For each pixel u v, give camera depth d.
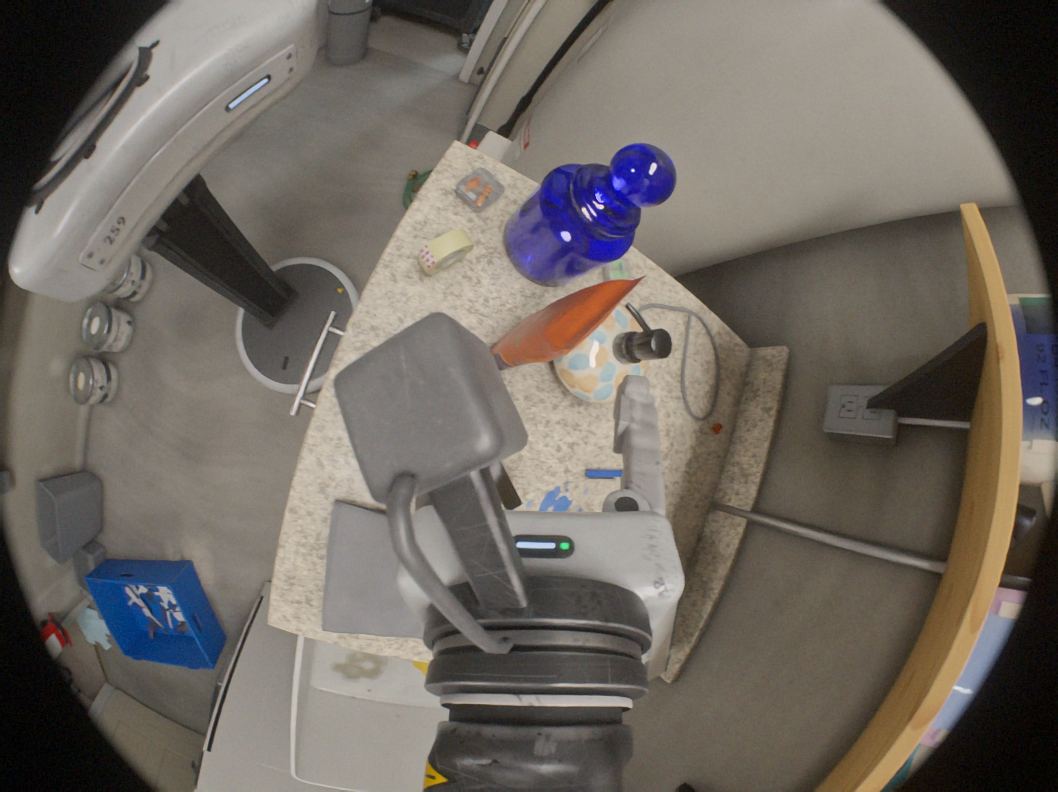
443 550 0.095
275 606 0.280
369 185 1.096
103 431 0.661
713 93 0.232
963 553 0.098
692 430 0.504
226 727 0.320
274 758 0.326
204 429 0.899
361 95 1.020
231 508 0.943
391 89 1.069
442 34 1.113
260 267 0.576
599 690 0.062
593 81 0.339
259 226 0.937
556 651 0.066
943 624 0.080
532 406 0.394
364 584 0.313
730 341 0.540
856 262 0.393
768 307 0.570
